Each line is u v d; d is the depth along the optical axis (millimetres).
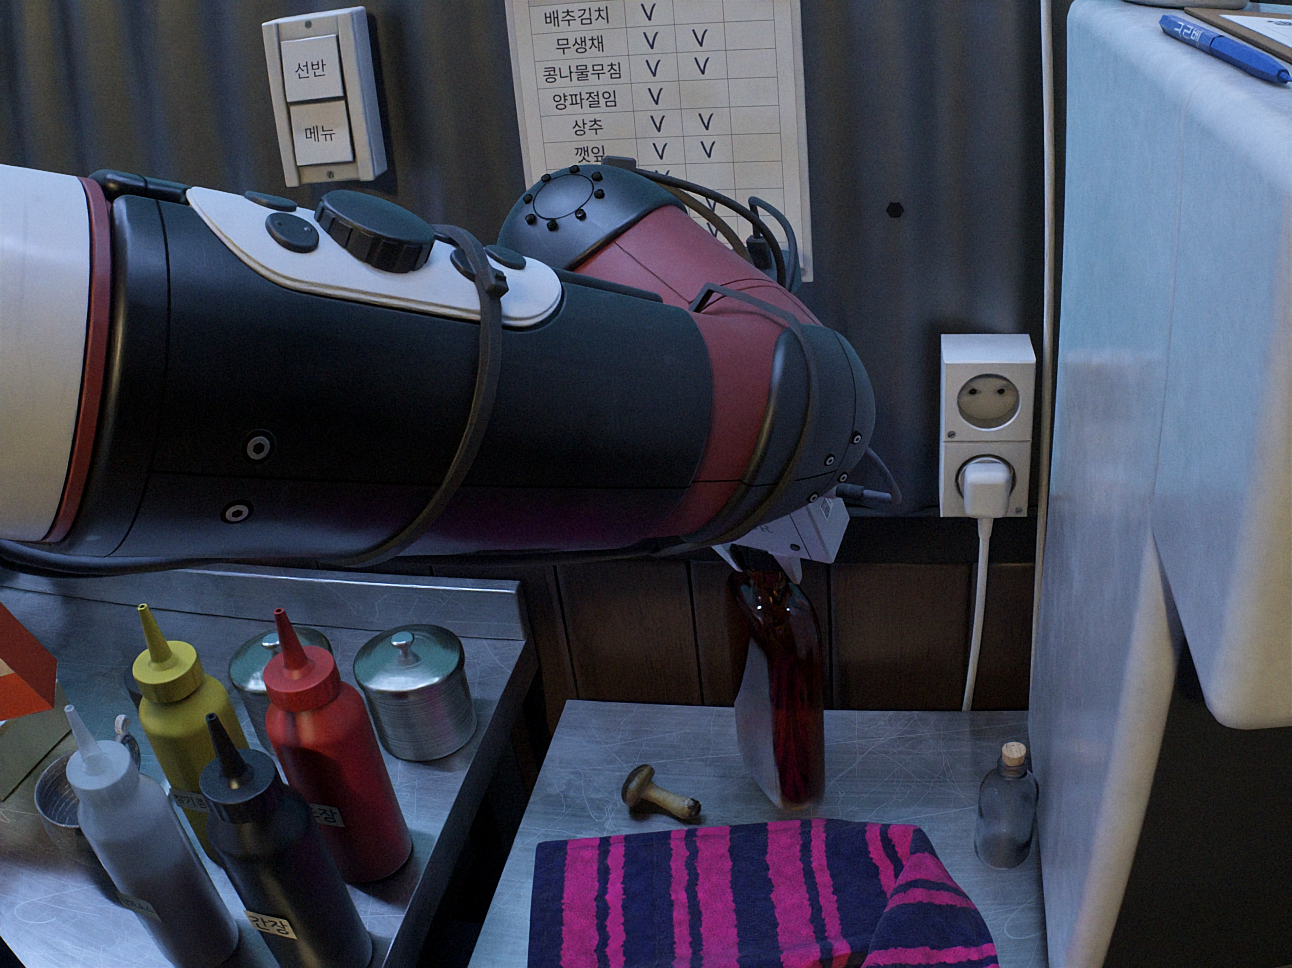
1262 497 294
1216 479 332
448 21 724
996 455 762
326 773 619
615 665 930
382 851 659
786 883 713
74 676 855
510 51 719
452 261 287
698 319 362
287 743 609
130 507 220
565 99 728
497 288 283
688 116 724
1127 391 474
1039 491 785
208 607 940
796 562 713
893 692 908
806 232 748
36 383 197
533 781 957
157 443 217
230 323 228
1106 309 523
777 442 371
